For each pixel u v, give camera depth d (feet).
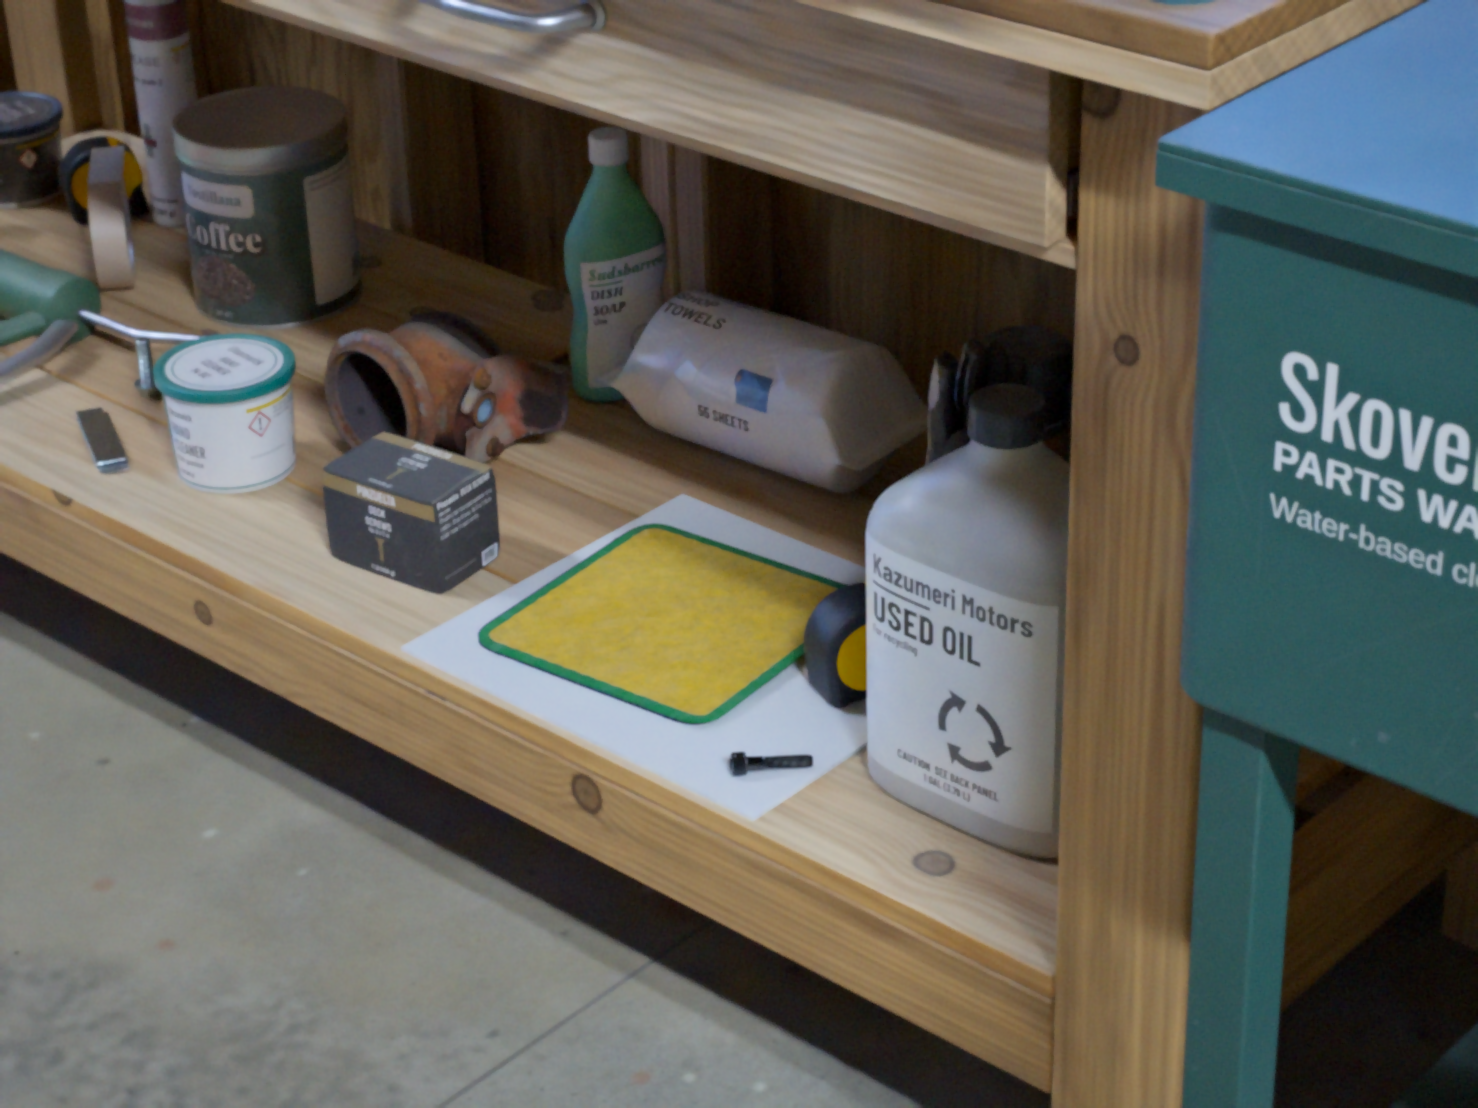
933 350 8.390
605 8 5.581
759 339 7.539
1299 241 4.061
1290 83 4.275
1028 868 6.159
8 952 7.346
